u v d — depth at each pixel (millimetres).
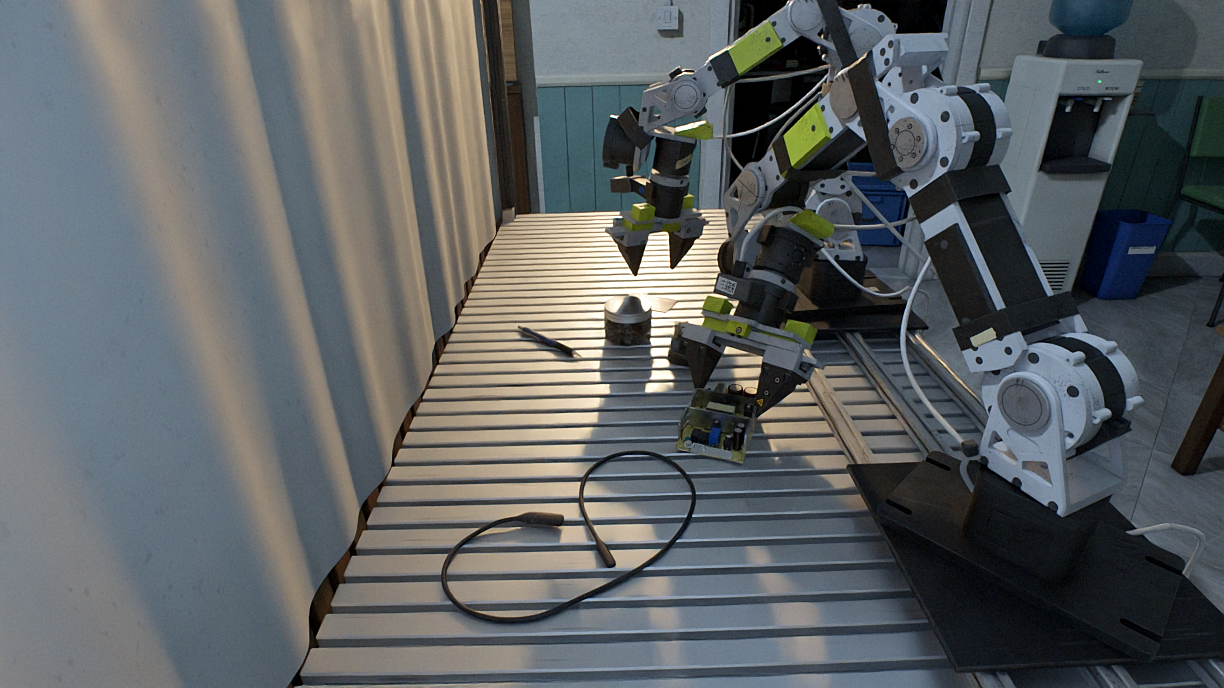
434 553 590
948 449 664
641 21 2515
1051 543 477
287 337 487
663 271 1193
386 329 720
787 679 460
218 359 403
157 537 344
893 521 552
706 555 569
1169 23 2486
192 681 374
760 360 884
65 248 286
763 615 511
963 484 591
